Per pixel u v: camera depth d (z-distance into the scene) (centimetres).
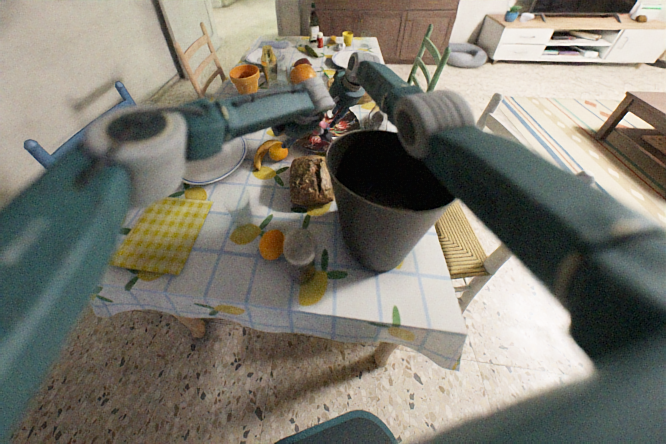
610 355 15.2
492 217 25.0
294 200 73.1
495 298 112.8
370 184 68.0
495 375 93.9
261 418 87.4
